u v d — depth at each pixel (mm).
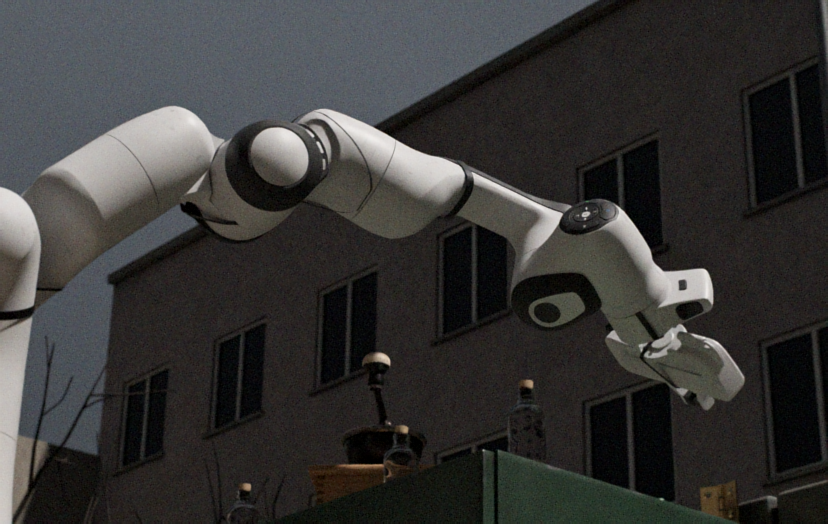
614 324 2101
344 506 1824
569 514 1734
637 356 2196
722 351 2076
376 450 2144
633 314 2073
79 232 1873
